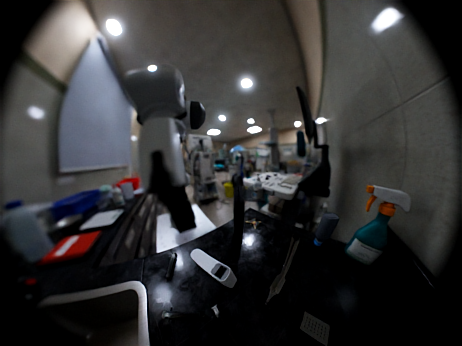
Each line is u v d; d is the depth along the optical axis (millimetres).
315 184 381
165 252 150
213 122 3411
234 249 191
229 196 2276
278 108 2135
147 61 423
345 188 239
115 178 727
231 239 232
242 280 98
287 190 413
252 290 73
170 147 77
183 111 110
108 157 556
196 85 1254
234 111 2557
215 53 617
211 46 502
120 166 896
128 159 1142
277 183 555
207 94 1610
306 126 296
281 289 61
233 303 51
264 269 117
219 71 975
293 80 947
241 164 2605
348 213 164
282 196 411
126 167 1107
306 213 724
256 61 740
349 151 215
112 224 164
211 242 219
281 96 1542
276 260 133
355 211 123
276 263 124
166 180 71
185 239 347
